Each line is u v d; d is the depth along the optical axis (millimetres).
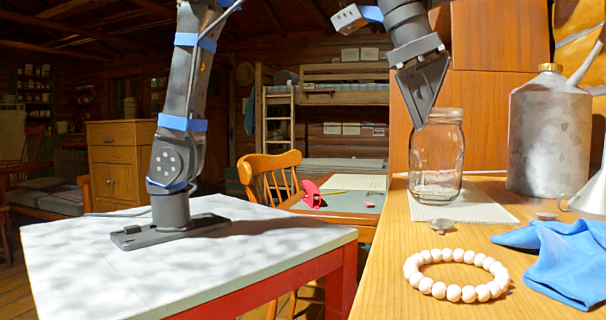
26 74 4664
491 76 716
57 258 366
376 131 4375
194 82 450
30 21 2895
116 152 2030
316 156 4662
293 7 4055
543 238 234
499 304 188
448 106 752
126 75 5368
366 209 945
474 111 737
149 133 2086
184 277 350
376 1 431
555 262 221
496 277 210
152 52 5291
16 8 3873
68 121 5554
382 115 4355
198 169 498
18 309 1427
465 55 726
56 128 5409
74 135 5156
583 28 539
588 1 492
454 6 718
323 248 471
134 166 1990
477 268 244
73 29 3479
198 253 422
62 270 335
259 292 387
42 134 3132
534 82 496
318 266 469
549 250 226
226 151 4895
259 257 417
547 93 457
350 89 3551
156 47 5038
